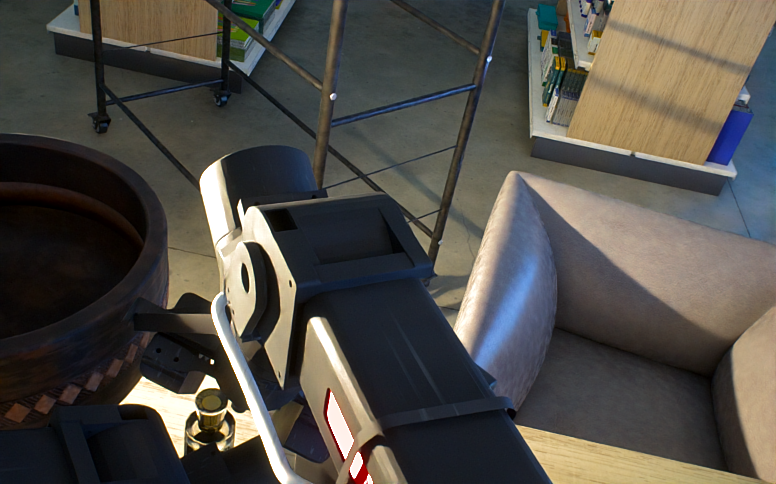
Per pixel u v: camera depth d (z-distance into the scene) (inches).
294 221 12.76
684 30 110.07
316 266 12.04
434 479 9.58
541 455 32.15
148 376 19.06
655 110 117.59
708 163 122.79
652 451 56.37
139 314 18.85
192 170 107.48
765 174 132.89
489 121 132.04
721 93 114.70
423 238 103.94
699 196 123.84
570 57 131.13
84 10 120.80
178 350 19.01
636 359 64.80
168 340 19.04
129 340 21.10
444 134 126.23
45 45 127.63
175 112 118.30
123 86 121.69
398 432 10.04
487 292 53.36
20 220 26.44
